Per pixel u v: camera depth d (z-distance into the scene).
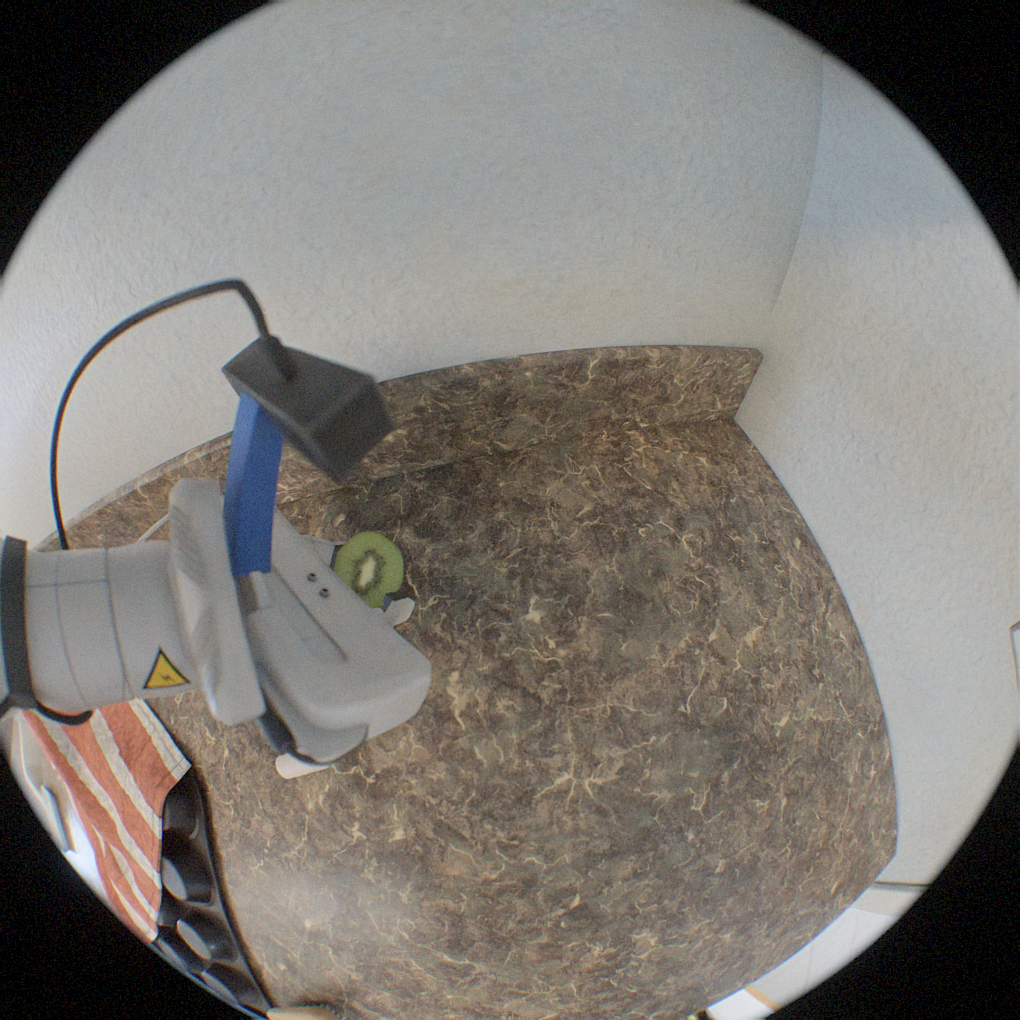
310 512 0.302
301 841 0.140
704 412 0.341
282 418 0.092
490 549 0.276
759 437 0.332
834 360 0.196
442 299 0.209
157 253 0.093
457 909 0.121
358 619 0.166
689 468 0.318
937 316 0.069
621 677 0.216
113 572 0.070
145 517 0.244
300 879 0.119
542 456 0.329
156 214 0.070
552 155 0.133
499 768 0.185
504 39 0.055
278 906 0.096
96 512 0.200
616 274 0.214
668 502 0.296
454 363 0.256
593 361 0.261
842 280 0.150
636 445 0.336
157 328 0.134
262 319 0.084
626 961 0.081
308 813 0.156
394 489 0.313
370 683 0.129
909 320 0.099
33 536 0.156
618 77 0.079
